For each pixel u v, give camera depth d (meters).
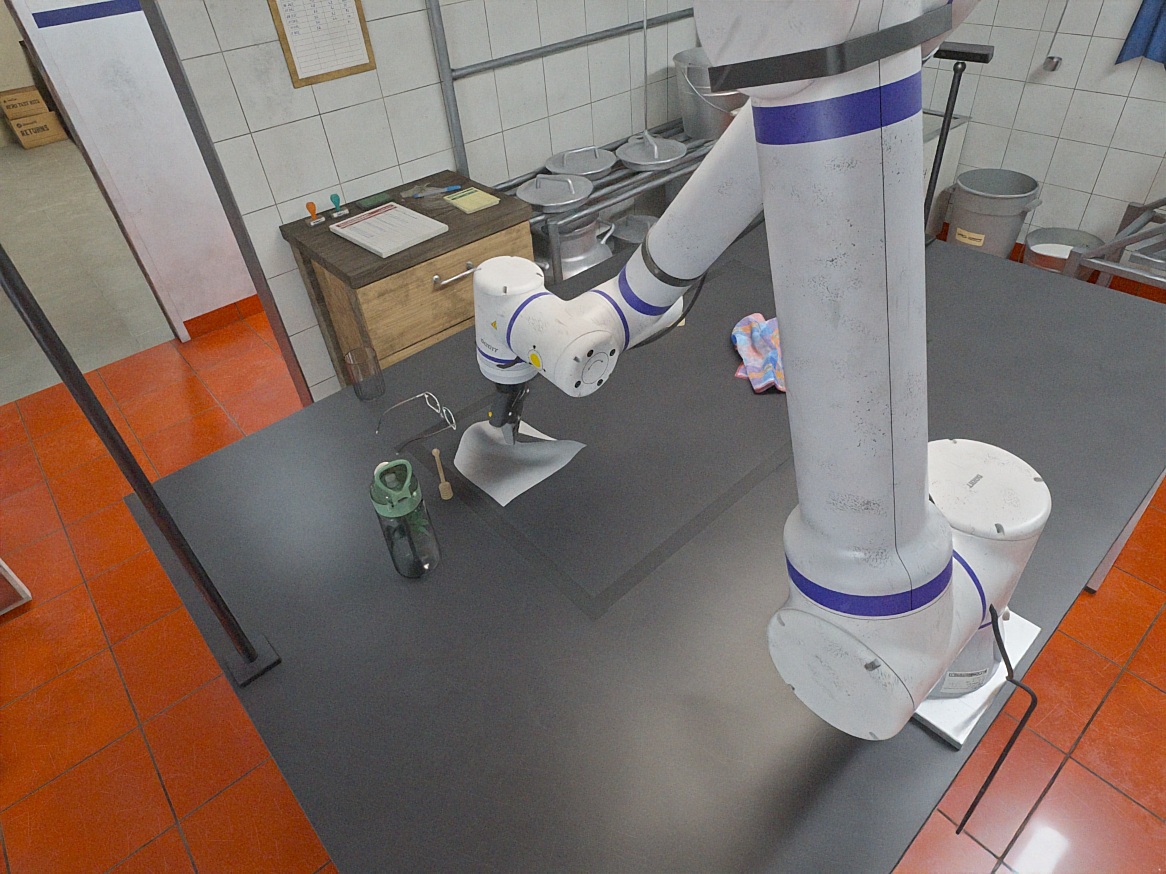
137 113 2.953
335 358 2.332
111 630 2.168
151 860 1.653
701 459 1.318
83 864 1.657
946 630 0.703
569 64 2.509
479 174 2.465
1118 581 2.059
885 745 0.891
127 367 3.328
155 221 3.167
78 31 2.721
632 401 1.467
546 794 0.873
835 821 0.828
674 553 1.151
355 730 0.954
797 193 0.520
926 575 0.649
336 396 1.551
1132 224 2.531
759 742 0.905
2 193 5.356
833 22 0.429
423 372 1.600
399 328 1.990
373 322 1.927
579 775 0.888
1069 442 1.286
